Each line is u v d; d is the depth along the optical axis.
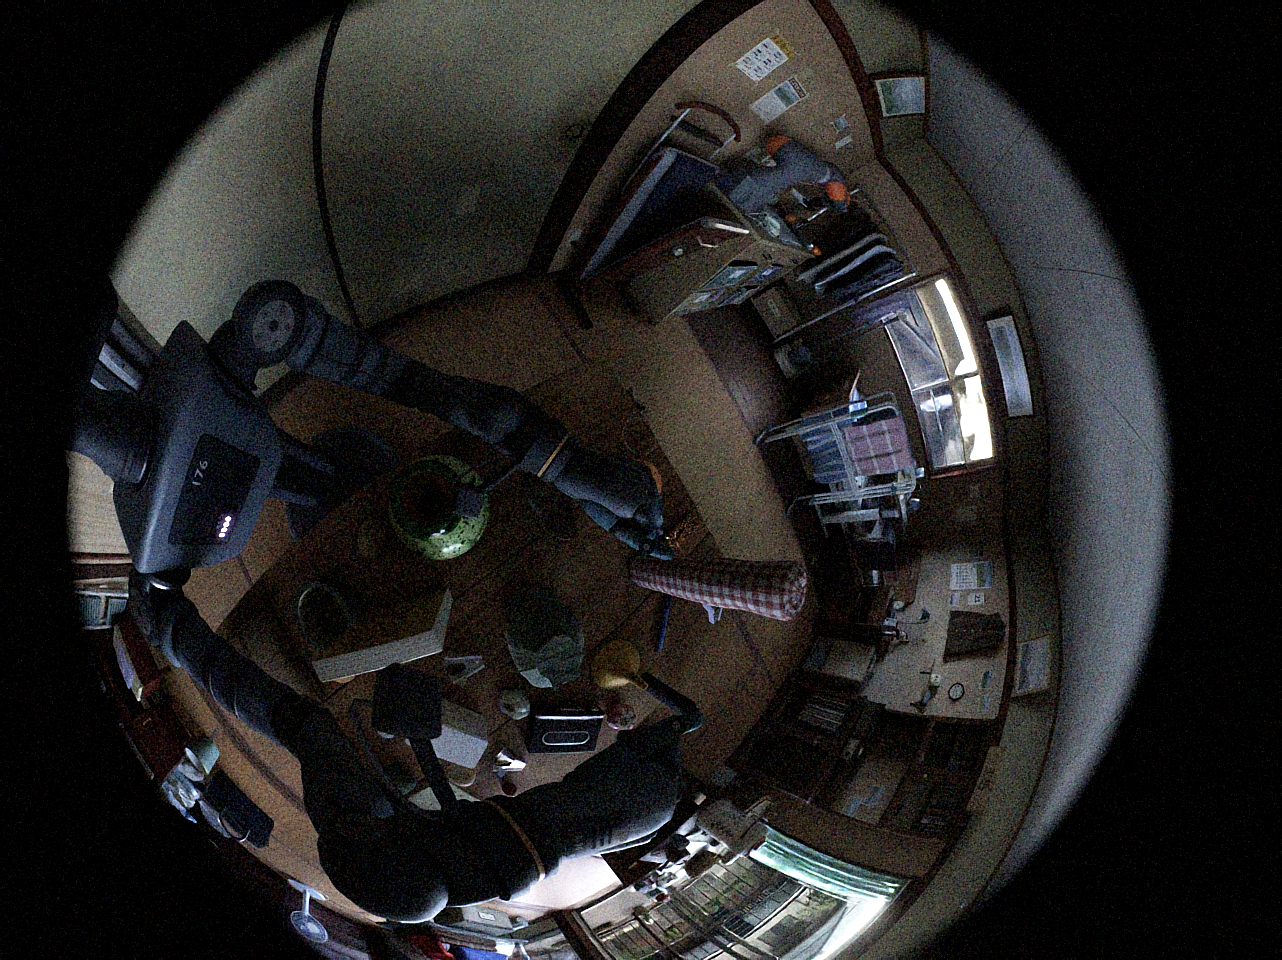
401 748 0.251
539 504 0.408
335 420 0.757
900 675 1.294
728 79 0.265
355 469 0.635
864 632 1.590
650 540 0.292
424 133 0.244
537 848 0.064
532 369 1.168
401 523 0.213
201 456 0.073
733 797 1.293
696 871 0.727
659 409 1.464
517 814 0.079
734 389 1.803
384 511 0.316
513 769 0.313
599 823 0.090
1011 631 0.617
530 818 0.079
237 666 0.076
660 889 0.610
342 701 0.226
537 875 0.051
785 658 1.781
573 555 0.438
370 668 0.152
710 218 0.662
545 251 1.061
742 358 1.922
